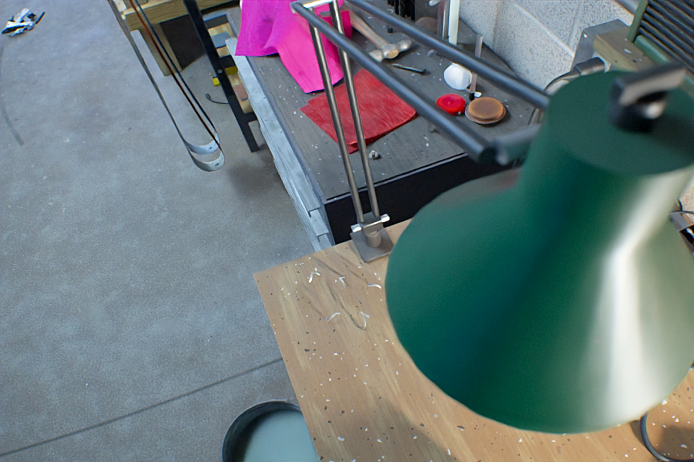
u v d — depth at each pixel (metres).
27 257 1.926
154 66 2.509
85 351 1.678
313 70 1.003
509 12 0.967
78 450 1.491
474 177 0.967
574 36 0.823
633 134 0.149
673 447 0.559
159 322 1.709
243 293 1.736
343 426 0.620
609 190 0.149
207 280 1.781
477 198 0.226
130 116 2.318
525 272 0.195
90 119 2.337
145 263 1.851
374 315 0.696
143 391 1.580
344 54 0.497
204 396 1.550
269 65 1.089
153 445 1.482
